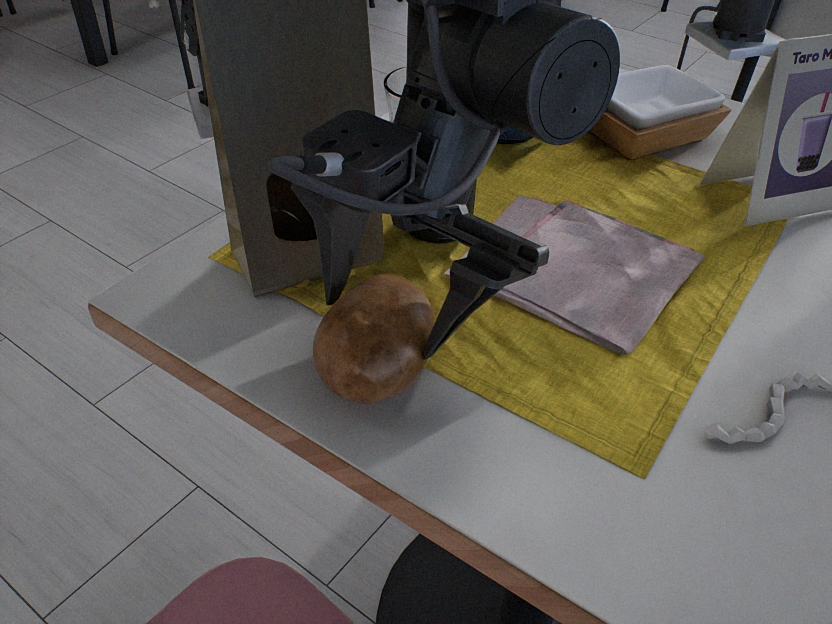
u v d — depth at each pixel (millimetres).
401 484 441
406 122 418
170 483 1311
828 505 436
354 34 488
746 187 690
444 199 365
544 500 435
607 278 579
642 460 456
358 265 587
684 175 703
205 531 1242
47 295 1672
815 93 597
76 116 2288
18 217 1891
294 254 557
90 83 2456
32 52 2625
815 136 618
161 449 1365
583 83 363
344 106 510
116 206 1936
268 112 490
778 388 490
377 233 578
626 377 508
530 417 480
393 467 450
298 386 496
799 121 606
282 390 493
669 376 509
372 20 2913
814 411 490
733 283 585
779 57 571
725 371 515
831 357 528
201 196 1979
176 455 1355
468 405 487
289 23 466
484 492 438
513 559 406
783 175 627
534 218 641
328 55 487
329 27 478
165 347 521
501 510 429
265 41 466
